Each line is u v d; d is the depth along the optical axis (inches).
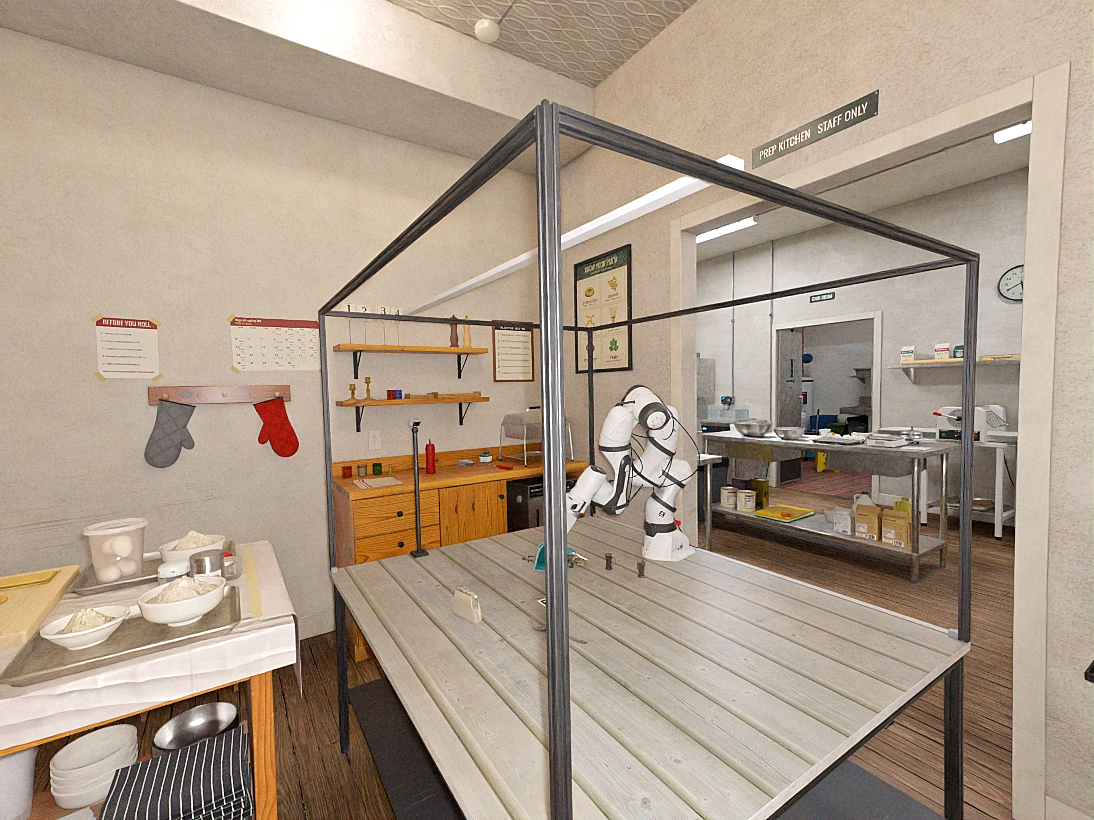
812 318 237.83
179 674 35.91
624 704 41.24
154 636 38.23
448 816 52.84
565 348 136.32
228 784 40.81
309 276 107.57
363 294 113.92
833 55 75.25
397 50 94.62
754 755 35.47
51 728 32.39
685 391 102.72
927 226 198.82
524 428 120.11
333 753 74.60
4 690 32.20
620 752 35.92
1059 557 57.68
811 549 160.18
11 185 82.93
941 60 64.56
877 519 142.82
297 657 43.93
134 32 82.89
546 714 40.19
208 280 97.70
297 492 107.68
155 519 94.44
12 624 39.28
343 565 105.15
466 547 82.91
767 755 35.46
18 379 83.97
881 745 74.16
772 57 83.15
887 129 69.74
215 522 99.67
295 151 105.39
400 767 59.75
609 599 61.43
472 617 55.81
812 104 78.04
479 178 26.43
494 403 133.87
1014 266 178.43
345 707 74.35
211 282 97.97
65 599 46.21
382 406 117.17
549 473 21.66
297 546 108.07
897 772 69.15
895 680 44.09
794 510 173.53
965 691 86.75
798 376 264.87
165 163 93.60
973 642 102.66
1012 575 137.11
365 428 115.16
